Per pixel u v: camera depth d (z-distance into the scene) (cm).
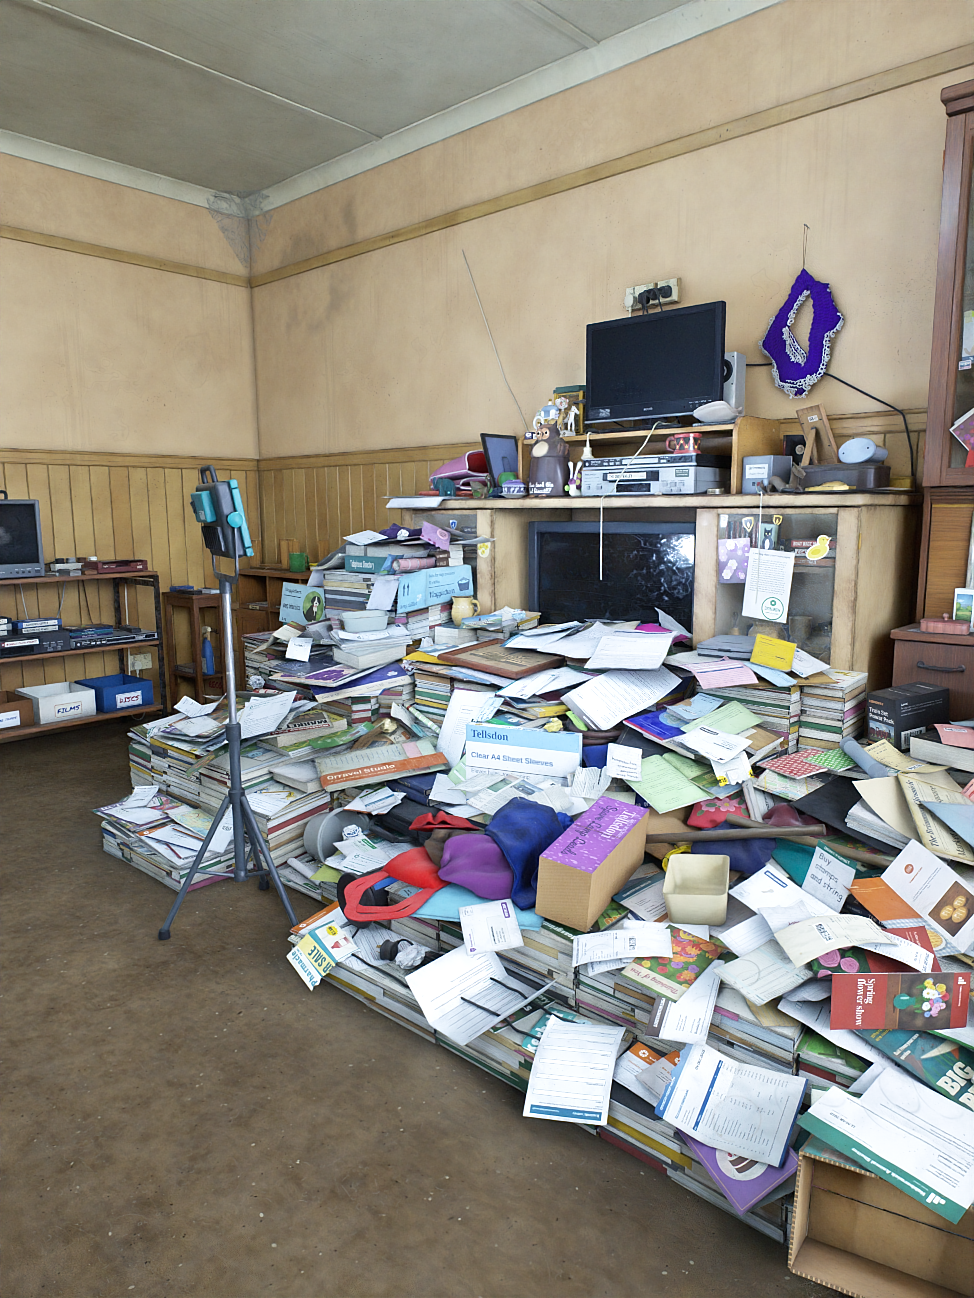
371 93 355.0
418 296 403.5
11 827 303.8
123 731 435.3
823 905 166.7
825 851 167.8
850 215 273.4
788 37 279.7
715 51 296.2
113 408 440.5
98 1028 185.3
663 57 309.0
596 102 329.2
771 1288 122.6
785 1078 139.4
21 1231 133.1
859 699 230.4
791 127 282.3
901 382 269.1
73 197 416.9
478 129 368.5
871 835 186.5
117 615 447.3
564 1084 153.0
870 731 223.3
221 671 459.2
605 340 306.5
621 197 326.7
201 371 473.4
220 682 475.8
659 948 164.1
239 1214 136.1
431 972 177.0
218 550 213.7
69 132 389.7
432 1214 135.8
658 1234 131.8
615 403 306.8
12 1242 131.1
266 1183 142.3
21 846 286.5
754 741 222.0
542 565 323.5
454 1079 168.0
